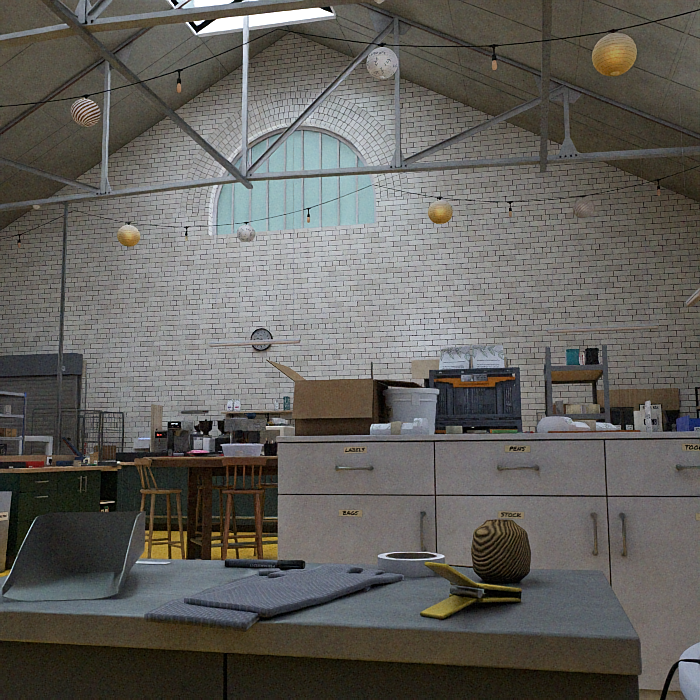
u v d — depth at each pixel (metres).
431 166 10.749
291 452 3.042
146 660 0.926
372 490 2.952
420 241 12.936
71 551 1.232
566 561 2.763
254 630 0.879
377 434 3.052
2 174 13.435
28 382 14.300
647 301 12.000
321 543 2.973
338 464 2.994
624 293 12.092
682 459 2.715
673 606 2.667
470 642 0.824
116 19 7.247
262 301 13.455
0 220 14.563
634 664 0.785
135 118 13.900
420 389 3.201
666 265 11.998
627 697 0.802
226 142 13.967
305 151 13.818
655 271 12.024
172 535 10.005
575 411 5.875
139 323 13.947
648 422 3.019
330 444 3.010
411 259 12.935
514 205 12.646
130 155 14.391
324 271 13.260
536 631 0.815
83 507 8.209
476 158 12.882
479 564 1.121
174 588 1.090
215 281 13.702
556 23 9.183
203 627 0.893
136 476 10.778
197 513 7.671
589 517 2.763
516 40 10.060
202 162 14.030
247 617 0.868
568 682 0.817
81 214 14.484
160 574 1.218
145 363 13.828
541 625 0.843
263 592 0.974
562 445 2.813
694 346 11.769
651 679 2.657
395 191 13.134
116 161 14.444
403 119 13.254
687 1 7.597
